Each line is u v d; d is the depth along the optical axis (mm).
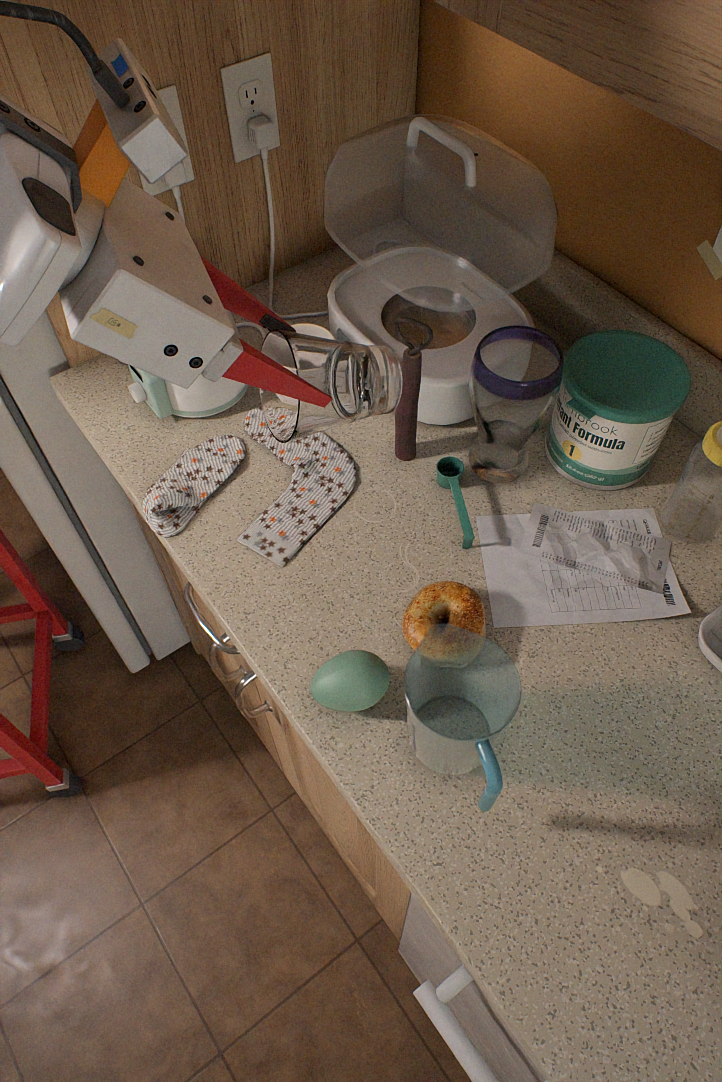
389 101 1066
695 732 739
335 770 724
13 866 1541
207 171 969
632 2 430
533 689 767
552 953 634
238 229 1057
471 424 972
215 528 887
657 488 909
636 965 628
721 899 655
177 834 1571
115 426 981
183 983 1419
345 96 1018
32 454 1138
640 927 644
